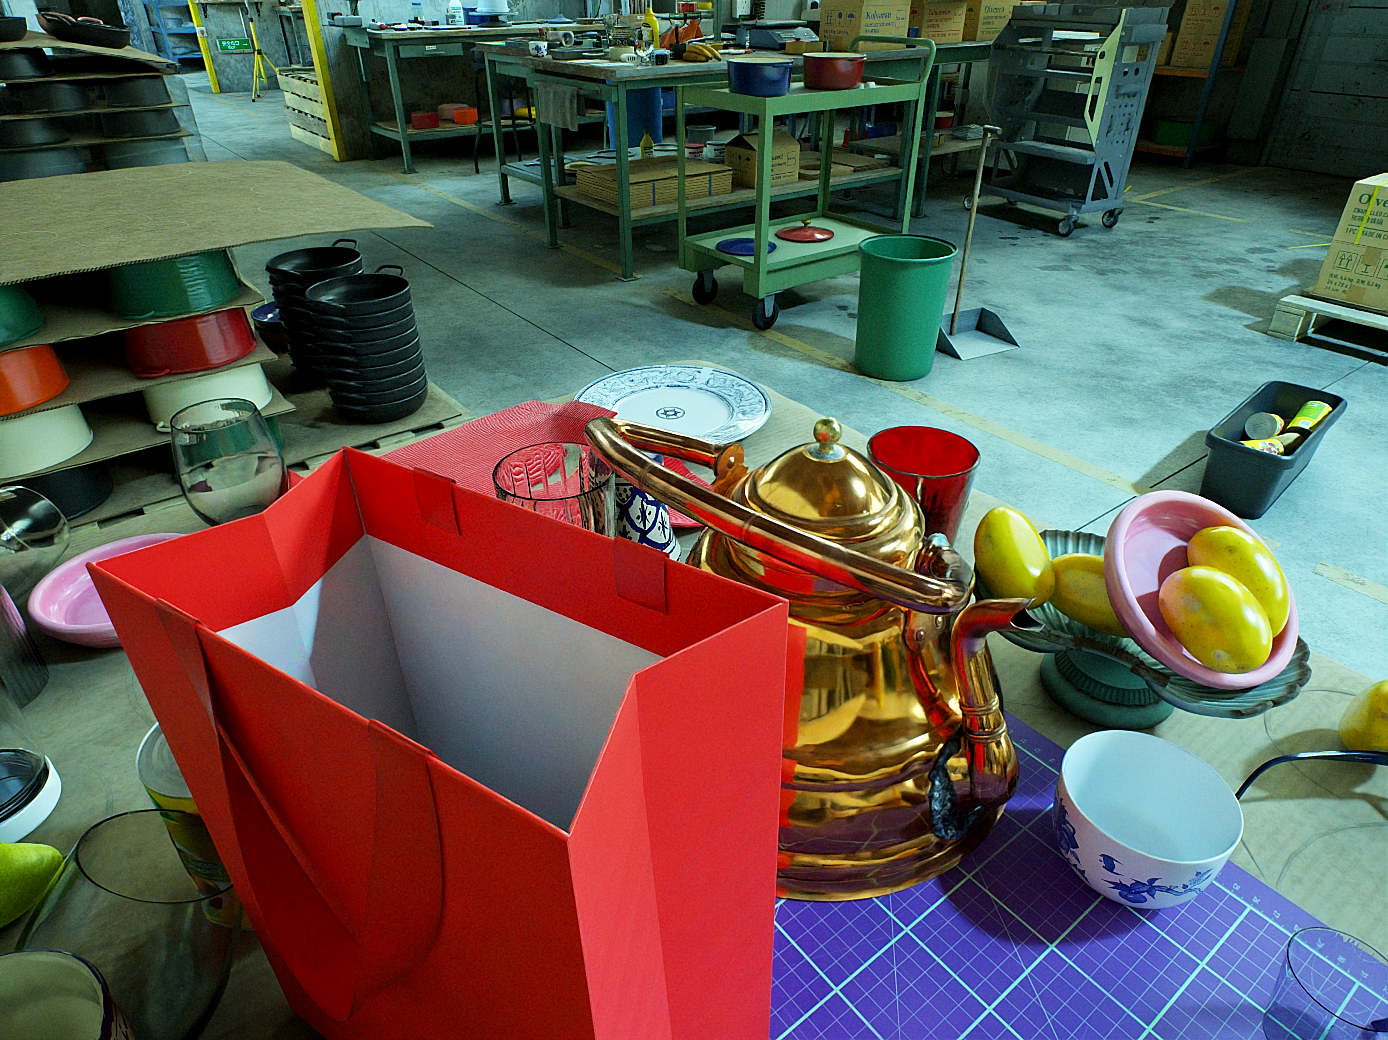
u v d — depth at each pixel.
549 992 0.224
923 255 2.956
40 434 1.834
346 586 0.357
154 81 2.928
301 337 2.477
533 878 0.198
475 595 0.343
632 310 3.565
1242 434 2.406
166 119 2.987
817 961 0.422
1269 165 6.125
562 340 3.276
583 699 0.334
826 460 0.446
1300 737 0.550
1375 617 1.867
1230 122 6.078
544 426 0.909
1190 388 2.892
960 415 2.718
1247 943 0.430
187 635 0.251
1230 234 4.579
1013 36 4.557
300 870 0.285
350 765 0.229
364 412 2.296
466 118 6.166
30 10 11.323
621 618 0.297
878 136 5.987
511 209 5.081
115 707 0.573
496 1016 0.254
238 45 9.867
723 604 0.266
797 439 0.900
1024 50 4.379
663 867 0.269
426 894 0.232
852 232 3.642
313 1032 0.397
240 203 2.205
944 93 7.680
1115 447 2.535
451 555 0.337
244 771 0.281
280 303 2.459
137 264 1.821
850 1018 0.399
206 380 1.984
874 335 2.888
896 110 8.080
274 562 0.312
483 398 2.831
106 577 0.270
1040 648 0.529
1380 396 2.836
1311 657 0.619
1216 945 0.429
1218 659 0.465
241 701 0.253
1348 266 3.162
